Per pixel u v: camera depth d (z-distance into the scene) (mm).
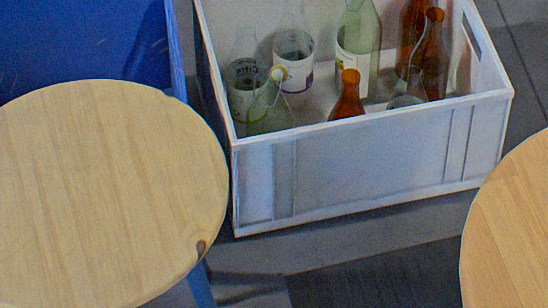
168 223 1404
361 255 1943
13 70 2021
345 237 1962
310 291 1892
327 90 2135
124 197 1423
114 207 1414
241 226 1930
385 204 1989
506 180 1104
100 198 1421
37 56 2010
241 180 1859
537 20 2282
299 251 1942
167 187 1434
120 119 1494
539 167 1116
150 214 1410
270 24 2080
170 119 1497
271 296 1890
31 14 1946
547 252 1060
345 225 1976
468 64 2044
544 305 1028
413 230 1977
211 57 1894
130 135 1479
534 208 1088
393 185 1971
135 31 2015
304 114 2099
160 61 2074
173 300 1878
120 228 1397
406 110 1847
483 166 2002
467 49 2036
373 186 1959
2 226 1392
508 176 1107
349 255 1942
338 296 1889
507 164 1115
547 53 2231
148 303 1873
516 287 1036
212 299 1474
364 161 1909
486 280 1039
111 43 2023
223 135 1928
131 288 1350
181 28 2226
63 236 1387
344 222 1980
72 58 2028
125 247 1382
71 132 1478
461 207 2009
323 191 1933
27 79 2041
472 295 1029
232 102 2002
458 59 2092
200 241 1391
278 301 1885
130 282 1354
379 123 1856
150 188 1433
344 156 1887
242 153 1818
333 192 1941
